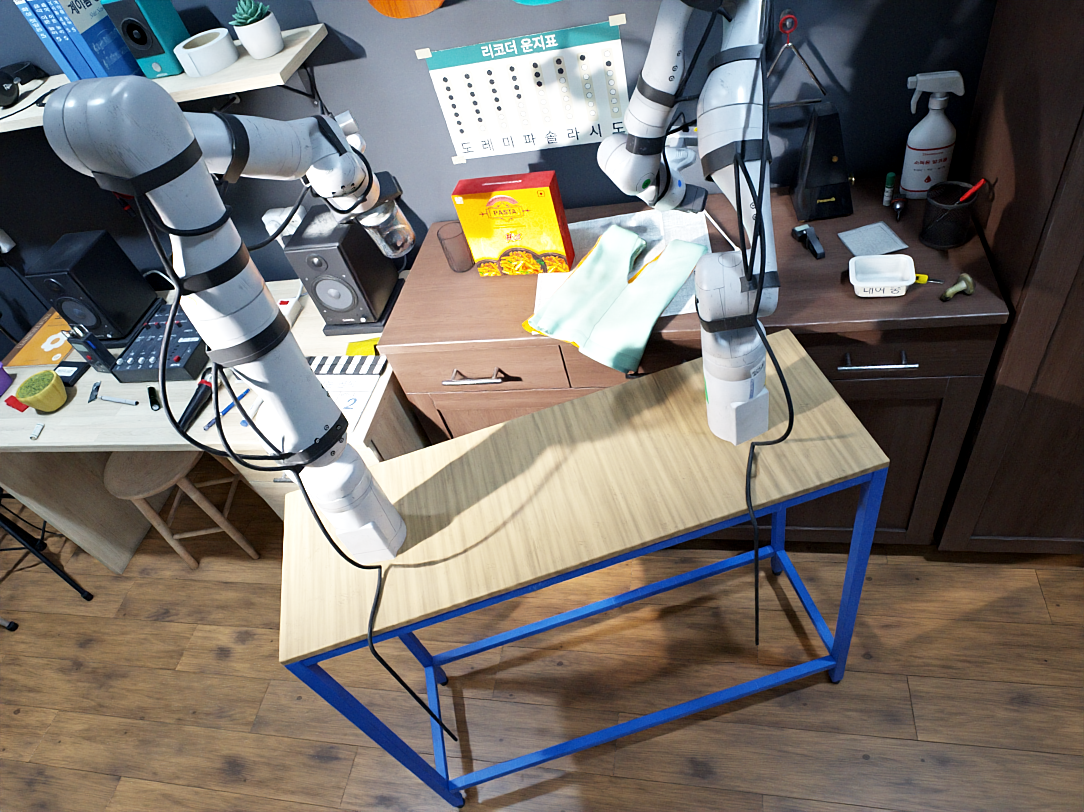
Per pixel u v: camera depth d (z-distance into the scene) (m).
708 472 1.116
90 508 2.301
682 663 1.792
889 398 1.419
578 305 1.436
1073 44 0.984
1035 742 1.514
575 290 1.461
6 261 2.235
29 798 1.937
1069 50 0.996
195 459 2.049
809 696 1.674
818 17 1.345
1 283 2.319
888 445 1.534
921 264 1.334
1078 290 1.159
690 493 1.097
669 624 1.867
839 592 1.825
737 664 1.760
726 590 1.896
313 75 1.599
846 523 1.774
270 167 0.838
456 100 1.586
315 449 0.925
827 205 1.463
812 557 1.904
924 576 1.804
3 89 1.574
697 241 1.531
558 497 1.148
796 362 1.229
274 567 2.285
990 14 1.295
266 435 0.940
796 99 1.465
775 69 1.428
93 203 1.994
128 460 2.103
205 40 1.478
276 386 0.855
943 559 1.822
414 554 1.135
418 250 1.929
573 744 1.593
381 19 1.481
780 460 1.101
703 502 1.081
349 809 1.733
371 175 1.055
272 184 1.844
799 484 1.065
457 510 1.175
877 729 1.597
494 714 1.810
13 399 1.911
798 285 1.369
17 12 1.602
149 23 1.407
